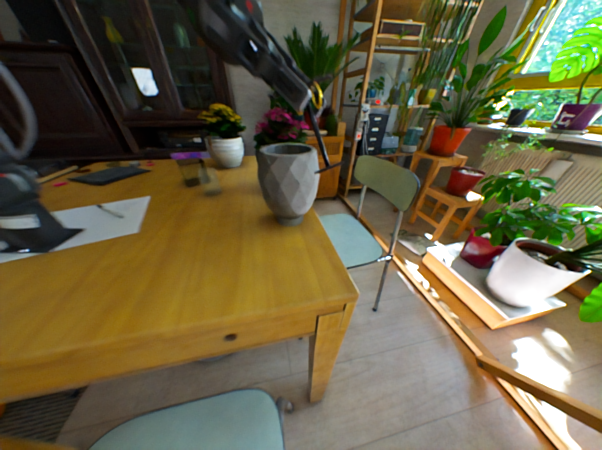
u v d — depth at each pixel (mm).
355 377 779
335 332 348
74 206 499
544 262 814
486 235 1093
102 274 307
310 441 633
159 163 835
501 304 914
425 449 620
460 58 1181
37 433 641
